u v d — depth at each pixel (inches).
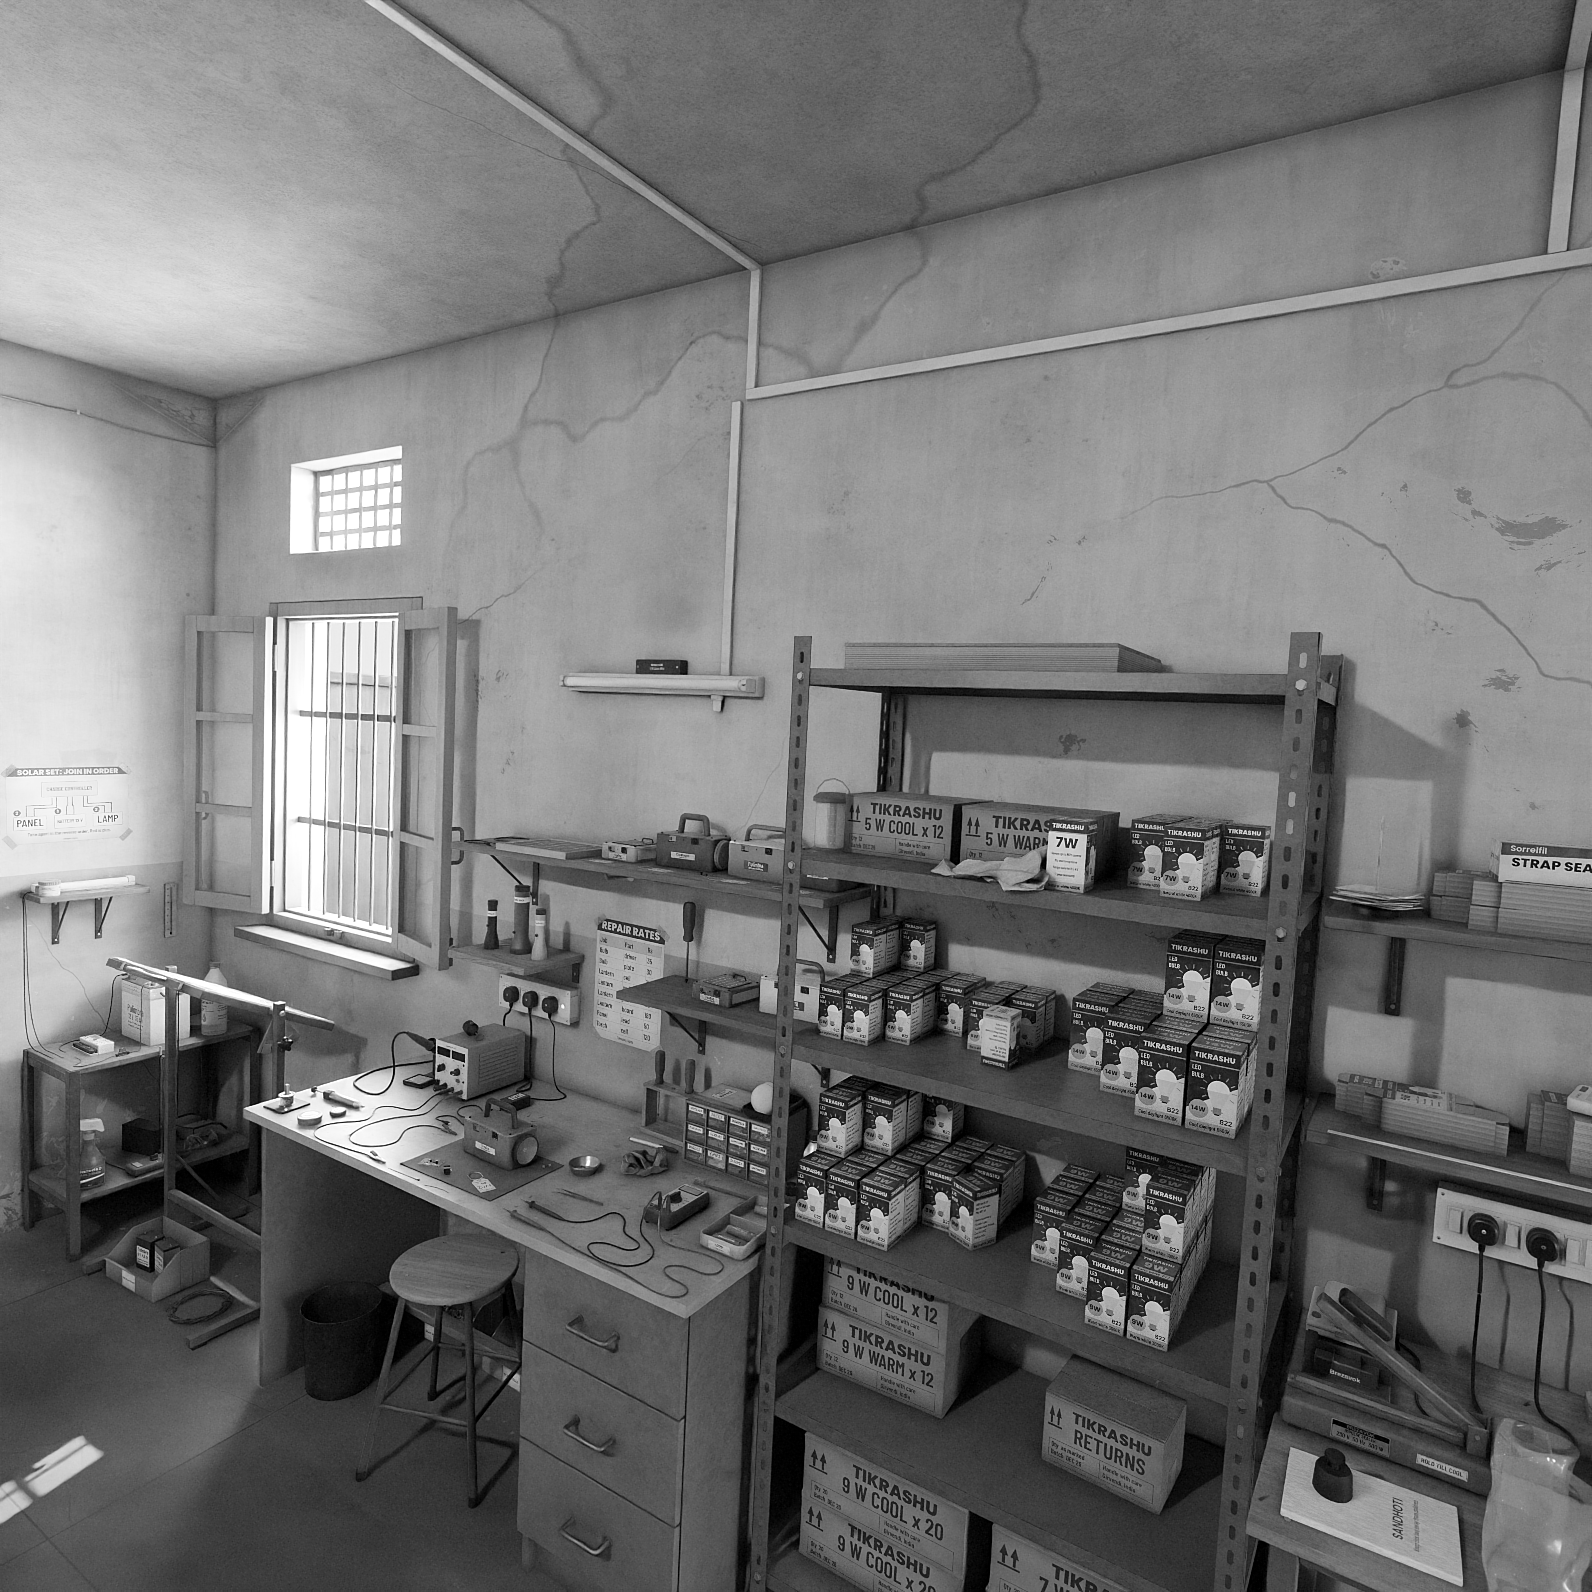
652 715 103.90
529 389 112.00
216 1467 93.78
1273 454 72.00
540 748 112.85
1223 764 74.45
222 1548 84.90
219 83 70.64
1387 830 68.94
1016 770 83.04
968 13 60.23
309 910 142.80
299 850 144.80
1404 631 68.04
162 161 81.36
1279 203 71.28
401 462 124.34
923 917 88.02
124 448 137.12
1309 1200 72.27
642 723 104.66
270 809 142.36
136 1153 139.55
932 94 68.06
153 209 89.51
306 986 138.90
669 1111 104.35
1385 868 69.08
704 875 92.68
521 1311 113.08
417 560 123.29
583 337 107.40
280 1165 104.61
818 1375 81.79
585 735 109.08
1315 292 70.25
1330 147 69.48
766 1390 79.64
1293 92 66.05
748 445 96.39
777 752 95.71
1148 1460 68.99
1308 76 64.41
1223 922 59.76
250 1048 143.43
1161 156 74.00
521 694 114.22
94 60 68.74
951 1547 73.63
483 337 115.73
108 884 137.00
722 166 78.15
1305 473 70.94
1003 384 82.59
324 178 82.80
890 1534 76.33
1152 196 75.87
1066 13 59.84
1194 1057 63.16
